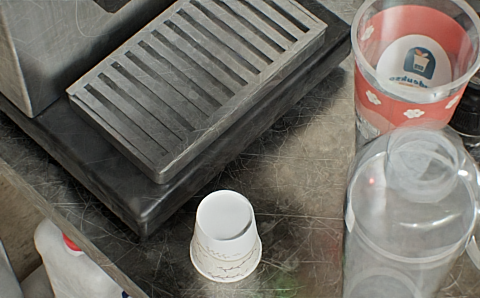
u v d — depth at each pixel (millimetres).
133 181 843
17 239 1541
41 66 831
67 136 863
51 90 863
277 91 887
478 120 890
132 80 886
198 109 873
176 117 869
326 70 926
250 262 851
